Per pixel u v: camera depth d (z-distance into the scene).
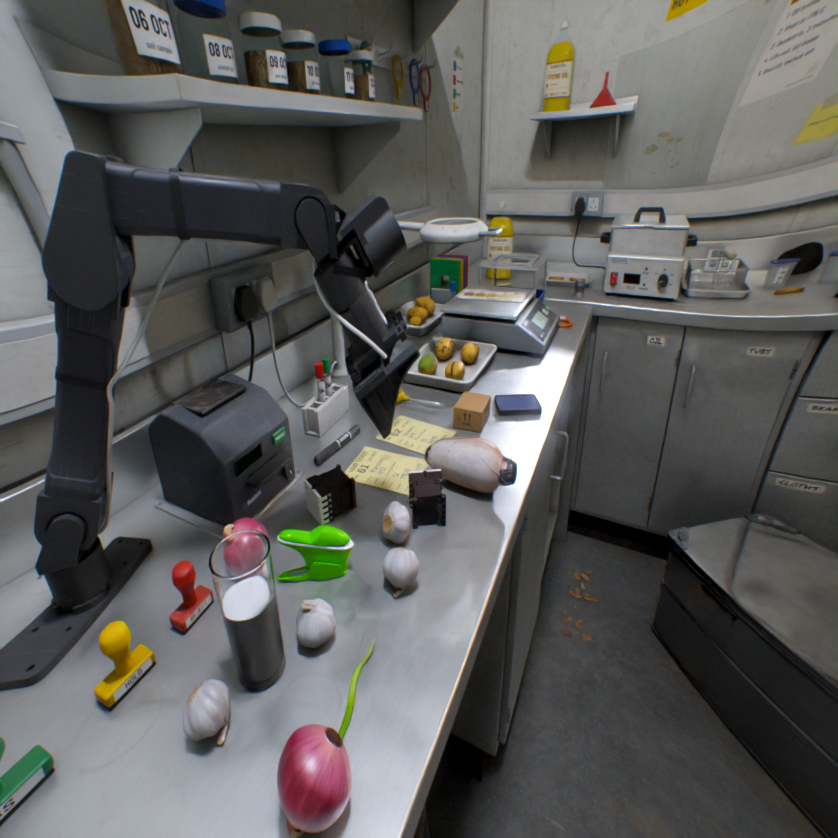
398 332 0.609
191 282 0.867
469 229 1.112
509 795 1.280
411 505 0.765
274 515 0.769
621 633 1.687
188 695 0.513
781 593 1.351
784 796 1.336
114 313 0.501
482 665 1.149
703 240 2.034
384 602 0.609
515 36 2.126
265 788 0.432
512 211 2.357
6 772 0.463
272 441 0.780
